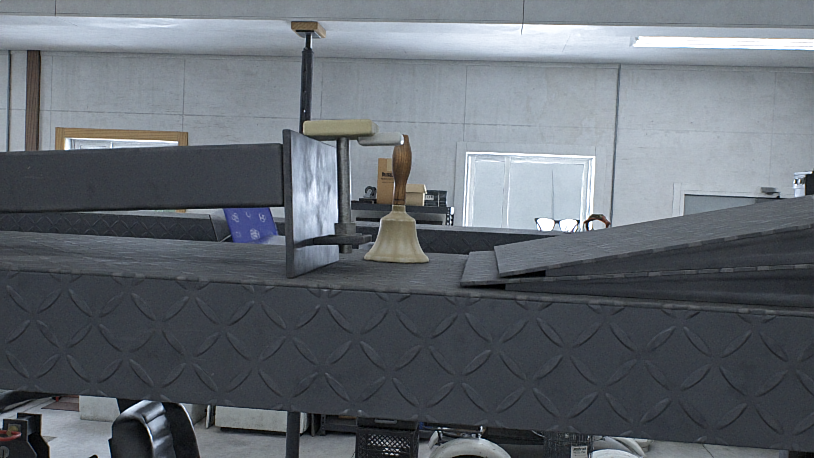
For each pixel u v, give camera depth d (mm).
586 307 622
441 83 6182
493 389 633
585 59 5902
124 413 2251
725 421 612
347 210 769
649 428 619
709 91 5940
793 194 5880
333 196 859
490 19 3656
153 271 687
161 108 6467
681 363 614
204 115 6425
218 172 679
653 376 617
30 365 681
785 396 606
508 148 6119
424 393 640
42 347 679
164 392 667
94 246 952
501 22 3649
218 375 660
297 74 6319
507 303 629
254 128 6378
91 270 673
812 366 603
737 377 609
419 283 685
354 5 3731
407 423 4211
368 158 6273
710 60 5733
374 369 644
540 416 629
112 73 6508
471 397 635
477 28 3765
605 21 3595
